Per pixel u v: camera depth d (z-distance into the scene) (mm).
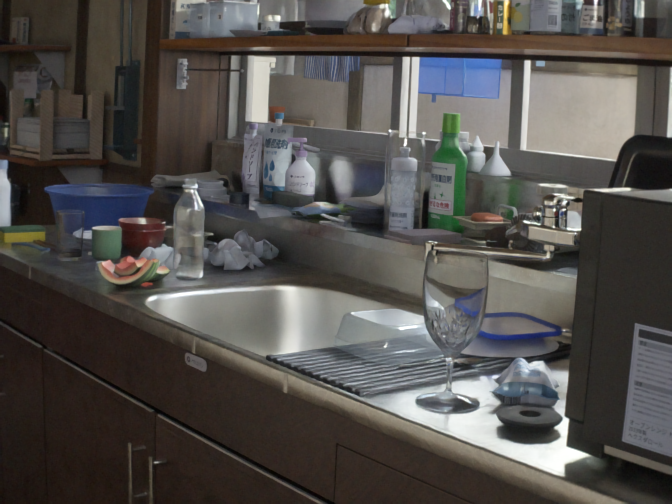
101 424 2269
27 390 2606
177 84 3361
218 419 1882
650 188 2143
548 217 2011
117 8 4011
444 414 1493
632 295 1233
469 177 2557
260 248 2631
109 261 2296
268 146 3074
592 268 1279
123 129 3984
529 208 2414
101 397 2259
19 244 2697
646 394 1222
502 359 1777
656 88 2193
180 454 2000
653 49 1889
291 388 1647
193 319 2300
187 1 3260
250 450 1807
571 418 1316
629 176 2191
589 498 1195
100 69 4143
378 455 1541
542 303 2024
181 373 1976
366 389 1573
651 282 1211
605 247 1262
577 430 1311
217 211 2902
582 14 2100
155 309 2215
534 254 2039
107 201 2912
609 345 1264
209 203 2932
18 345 2633
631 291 1234
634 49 1923
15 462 2722
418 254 2286
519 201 2437
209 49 3233
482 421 1465
